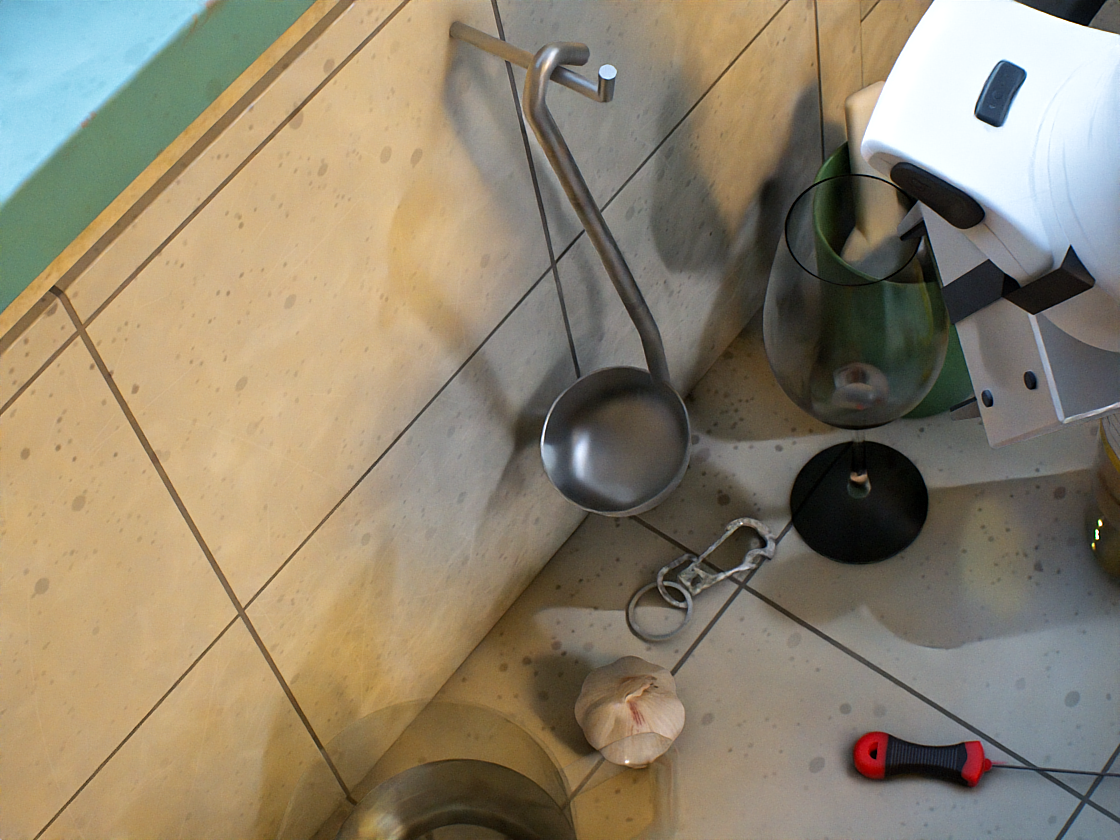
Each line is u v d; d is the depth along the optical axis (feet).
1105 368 2.080
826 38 3.227
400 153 2.427
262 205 2.262
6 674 2.300
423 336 2.673
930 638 3.129
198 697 2.663
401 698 3.150
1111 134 1.719
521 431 3.030
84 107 1.912
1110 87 1.738
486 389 2.880
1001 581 3.157
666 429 2.986
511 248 2.745
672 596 3.263
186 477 2.399
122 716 2.538
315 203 2.340
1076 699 3.019
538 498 3.189
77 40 1.965
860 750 3.011
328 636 2.864
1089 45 1.942
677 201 3.075
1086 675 3.037
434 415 2.798
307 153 2.282
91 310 2.115
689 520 3.335
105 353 2.168
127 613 2.437
